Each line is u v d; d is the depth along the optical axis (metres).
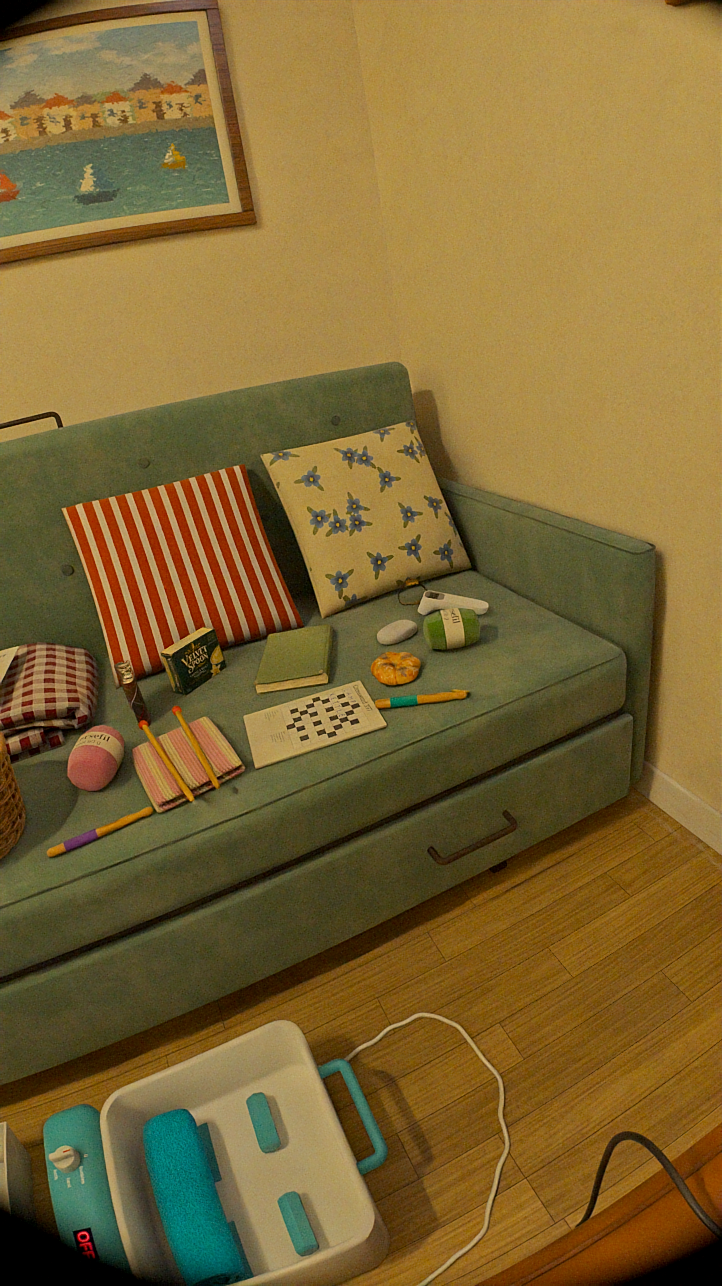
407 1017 0.949
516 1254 0.627
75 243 1.272
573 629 1.147
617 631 1.108
